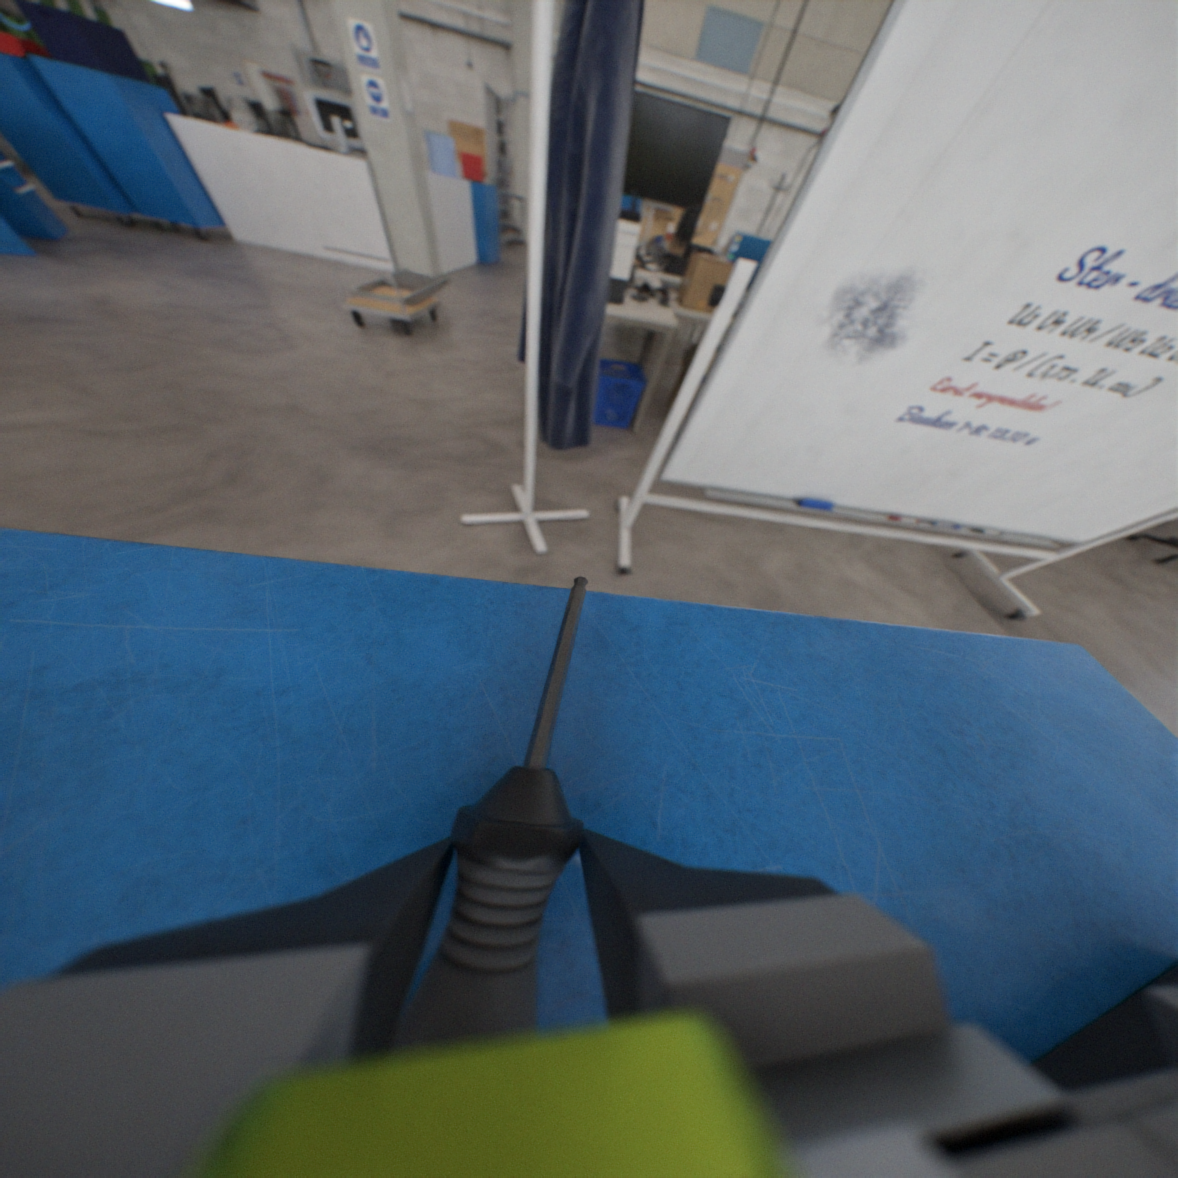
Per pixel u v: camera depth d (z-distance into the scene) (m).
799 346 0.850
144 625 0.126
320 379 2.216
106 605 0.129
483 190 5.182
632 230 1.593
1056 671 0.187
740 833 0.113
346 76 5.568
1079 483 1.198
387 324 3.108
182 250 3.603
